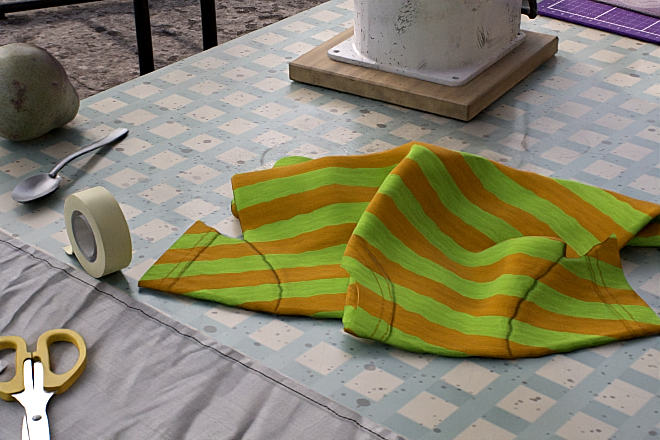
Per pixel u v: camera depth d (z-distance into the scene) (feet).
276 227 2.793
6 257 2.748
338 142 3.225
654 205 2.751
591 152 3.150
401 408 2.268
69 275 2.674
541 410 2.256
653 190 2.970
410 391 2.311
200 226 2.825
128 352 2.424
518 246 2.601
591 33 3.857
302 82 3.568
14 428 2.228
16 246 2.790
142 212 2.921
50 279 2.661
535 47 3.613
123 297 2.594
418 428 2.218
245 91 3.519
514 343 2.408
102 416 2.253
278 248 2.735
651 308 2.535
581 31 3.874
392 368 2.374
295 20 4.002
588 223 2.736
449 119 3.334
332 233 2.740
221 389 2.316
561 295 2.533
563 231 2.727
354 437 2.190
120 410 2.268
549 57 3.664
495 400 2.284
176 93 3.516
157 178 3.069
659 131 3.248
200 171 3.098
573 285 2.557
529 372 2.355
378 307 2.478
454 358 2.398
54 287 2.634
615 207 2.759
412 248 2.653
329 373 2.364
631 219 2.720
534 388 2.313
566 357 2.395
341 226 2.753
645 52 3.716
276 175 2.885
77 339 2.428
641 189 2.975
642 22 3.895
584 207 2.771
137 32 7.744
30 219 2.902
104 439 2.197
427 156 2.795
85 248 2.680
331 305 2.534
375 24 3.436
